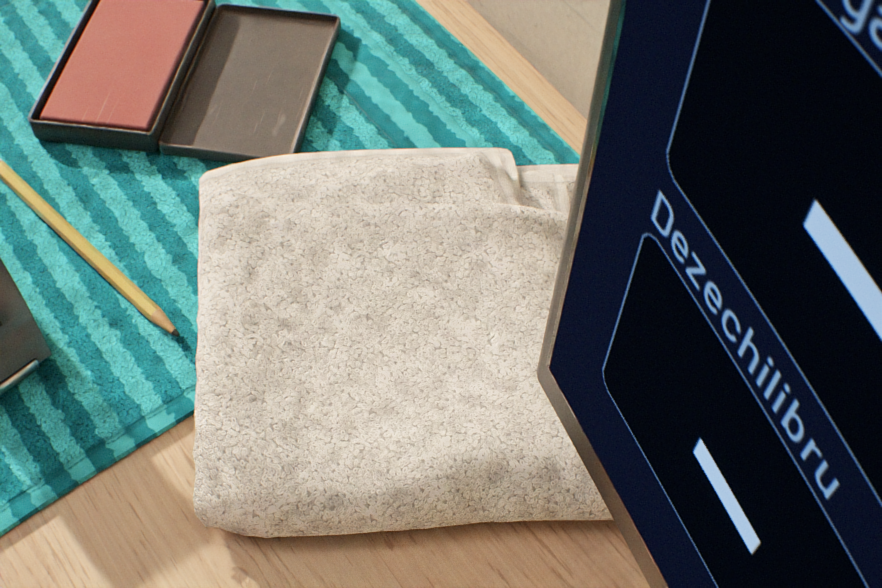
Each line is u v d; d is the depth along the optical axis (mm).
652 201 269
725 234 241
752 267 235
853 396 214
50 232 553
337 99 597
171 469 497
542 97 606
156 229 554
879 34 167
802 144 201
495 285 511
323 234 514
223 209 510
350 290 504
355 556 480
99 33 602
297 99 591
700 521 308
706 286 258
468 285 510
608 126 276
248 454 462
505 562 480
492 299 507
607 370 335
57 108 574
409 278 509
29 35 623
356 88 601
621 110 266
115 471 496
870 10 166
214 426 467
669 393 299
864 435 215
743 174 225
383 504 463
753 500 273
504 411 477
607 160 284
